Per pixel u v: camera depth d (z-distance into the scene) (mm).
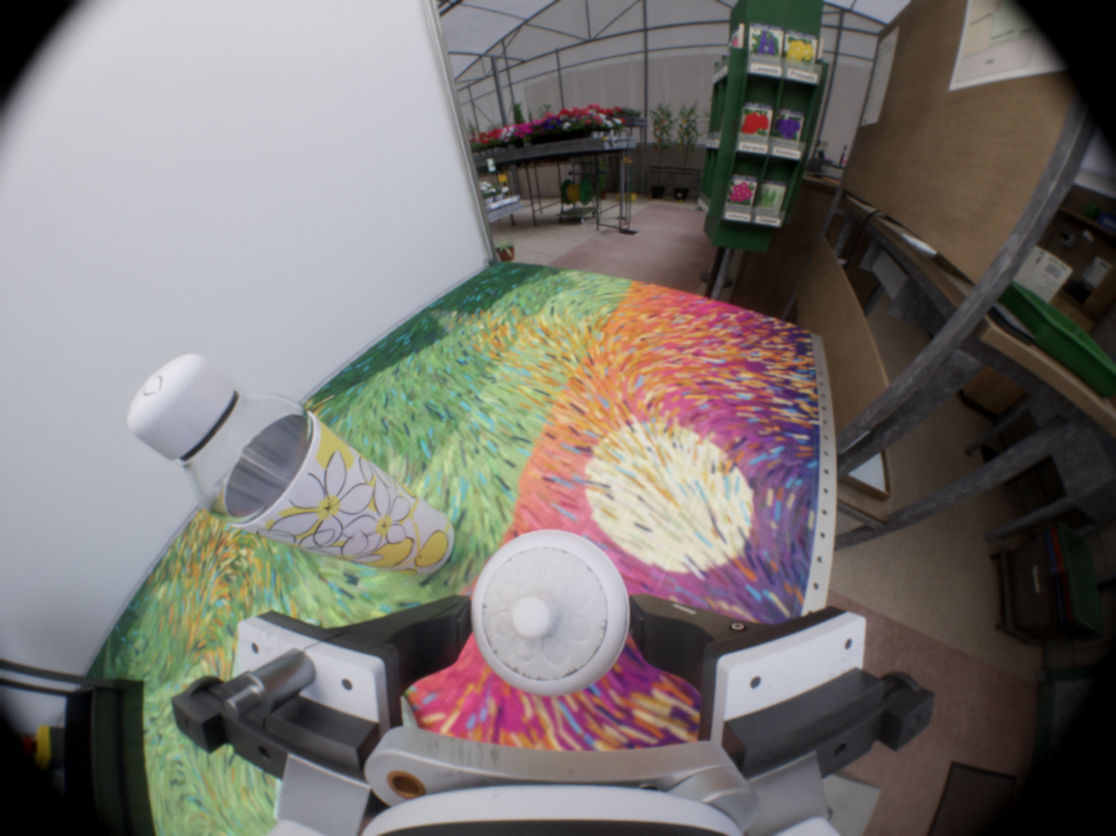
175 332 212
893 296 415
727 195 545
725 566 184
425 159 413
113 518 158
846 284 510
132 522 185
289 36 138
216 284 240
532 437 296
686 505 224
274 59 146
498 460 283
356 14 173
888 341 1224
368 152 329
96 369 128
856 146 468
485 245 634
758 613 155
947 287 195
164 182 131
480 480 270
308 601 196
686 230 2768
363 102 275
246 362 314
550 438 292
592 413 306
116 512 163
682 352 353
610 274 2099
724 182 534
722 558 189
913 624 402
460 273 616
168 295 190
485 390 355
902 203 272
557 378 351
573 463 269
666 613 80
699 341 363
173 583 193
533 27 2932
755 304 1280
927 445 752
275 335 341
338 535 114
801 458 228
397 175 389
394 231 440
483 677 157
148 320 176
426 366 410
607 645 79
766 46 254
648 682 142
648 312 425
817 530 182
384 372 419
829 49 1270
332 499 108
